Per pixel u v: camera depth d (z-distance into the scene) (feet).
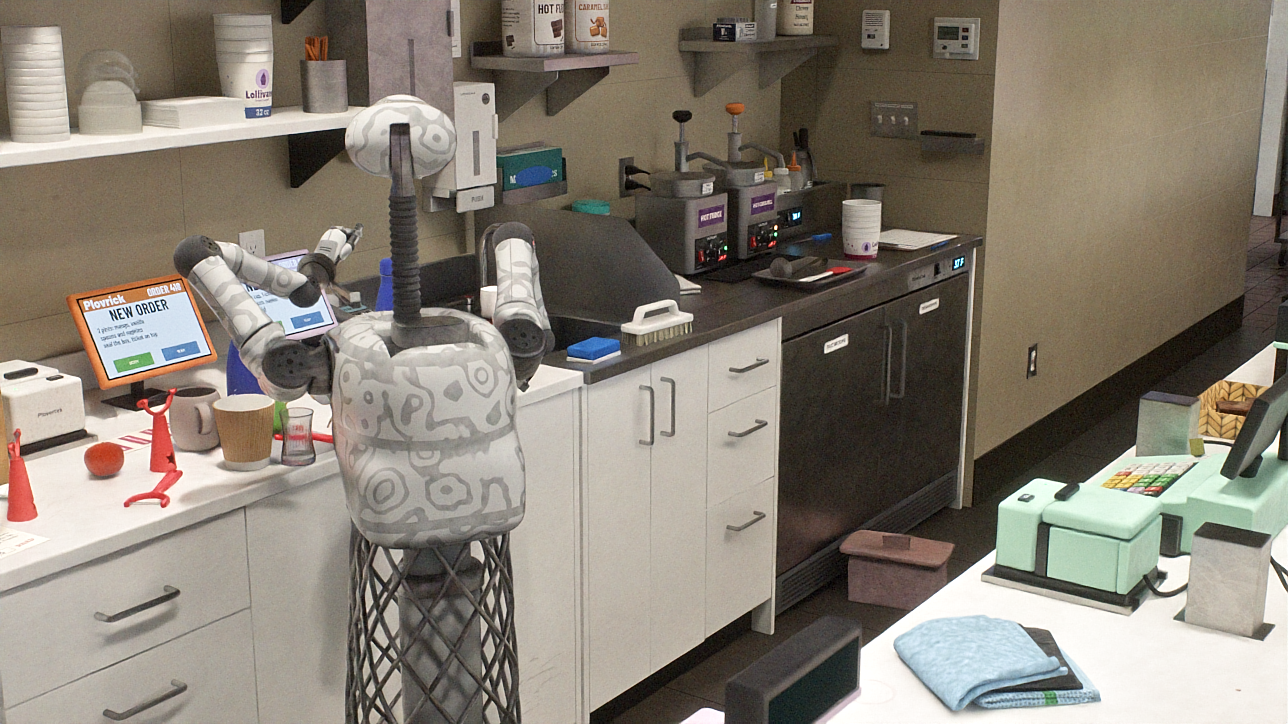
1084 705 6.203
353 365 7.416
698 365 12.007
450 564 7.756
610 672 11.622
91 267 10.254
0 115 9.568
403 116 7.719
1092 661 6.591
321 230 11.867
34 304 9.949
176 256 7.904
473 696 7.765
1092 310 19.050
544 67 12.514
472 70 12.990
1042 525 7.238
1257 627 6.864
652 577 11.907
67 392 9.026
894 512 15.423
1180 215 21.455
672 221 13.810
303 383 7.776
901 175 16.458
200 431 8.916
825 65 16.719
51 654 7.578
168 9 10.454
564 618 11.040
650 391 11.331
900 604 14.136
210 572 8.322
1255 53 23.378
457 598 7.768
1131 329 20.411
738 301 12.949
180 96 10.634
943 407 16.006
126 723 8.010
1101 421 19.875
